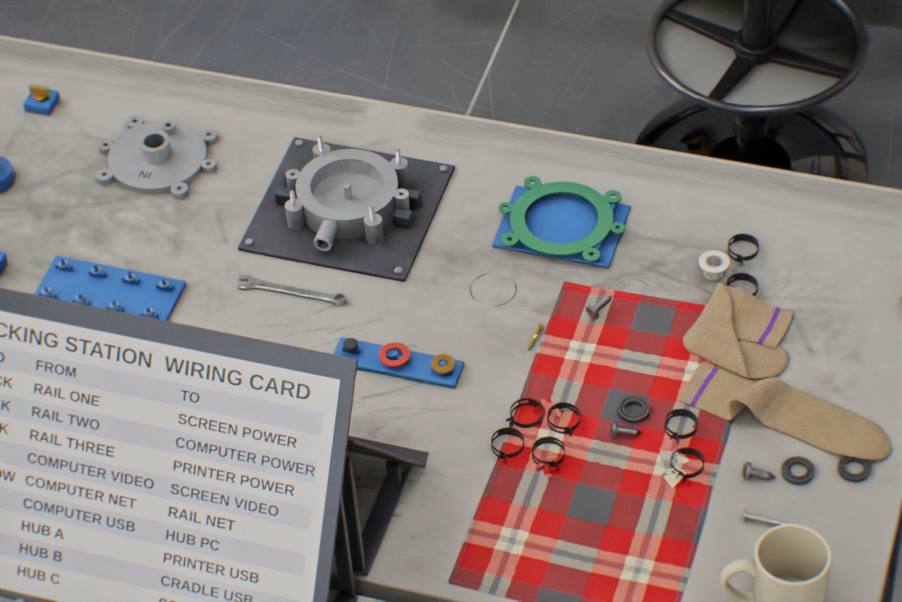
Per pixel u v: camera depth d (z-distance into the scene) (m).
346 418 2.313
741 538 2.580
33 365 2.396
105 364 2.373
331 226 2.891
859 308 2.803
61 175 3.032
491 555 2.581
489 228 2.926
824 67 3.919
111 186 3.013
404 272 2.874
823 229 2.895
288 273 2.891
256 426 2.341
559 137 3.032
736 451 2.664
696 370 2.743
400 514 2.627
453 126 3.057
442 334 2.809
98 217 2.976
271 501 2.353
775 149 4.095
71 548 2.426
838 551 2.561
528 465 2.664
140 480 2.388
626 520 2.604
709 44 3.998
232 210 2.972
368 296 2.858
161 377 2.359
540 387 2.743
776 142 4.104
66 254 2.934
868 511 2.596
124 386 2.372
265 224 2.943
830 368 2.741
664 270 2.862
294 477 2.341
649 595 2.534
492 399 2.735
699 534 2.586
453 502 2.635
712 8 4.056
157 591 2.409
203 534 2.381
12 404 2.411
